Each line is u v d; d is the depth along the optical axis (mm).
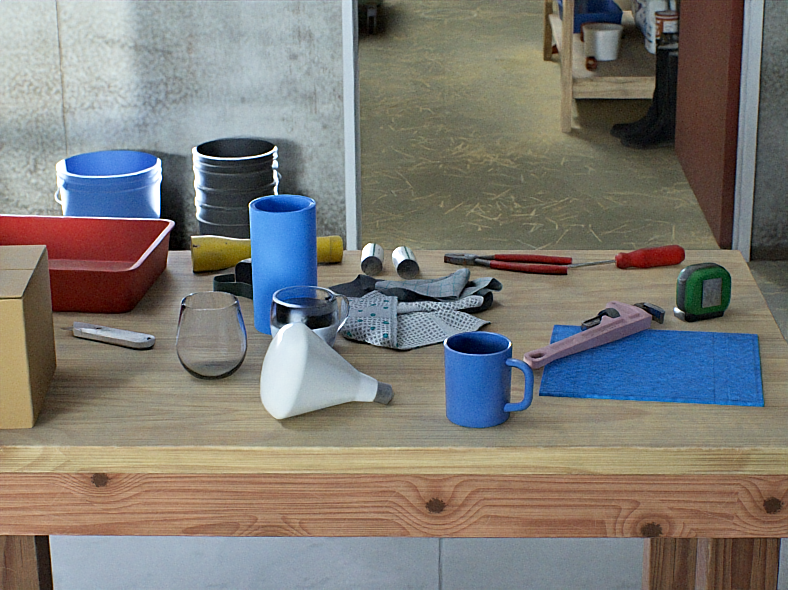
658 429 2106
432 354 2346
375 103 7478
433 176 6383
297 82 5289
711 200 5698
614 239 5652
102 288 2492
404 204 6050
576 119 7173
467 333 2150
